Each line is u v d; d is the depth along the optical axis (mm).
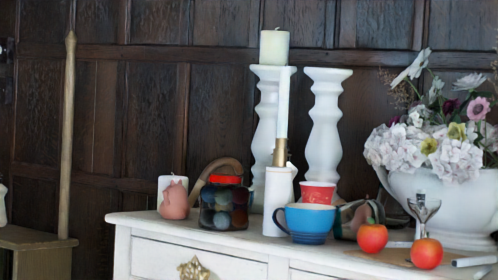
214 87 3540
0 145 4265
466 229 2638
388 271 2357
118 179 3824
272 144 3089
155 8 3716
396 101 2881
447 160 2532
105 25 3885
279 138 2689
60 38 4045
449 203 2615
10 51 4201
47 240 3864
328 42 3222
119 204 3825
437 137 2616
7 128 4236
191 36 3596
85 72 3957
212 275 2728
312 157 2997
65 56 4007
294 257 2527
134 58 3767
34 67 4144
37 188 4141
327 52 3223
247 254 2651
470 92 2684
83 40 3963
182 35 3615
